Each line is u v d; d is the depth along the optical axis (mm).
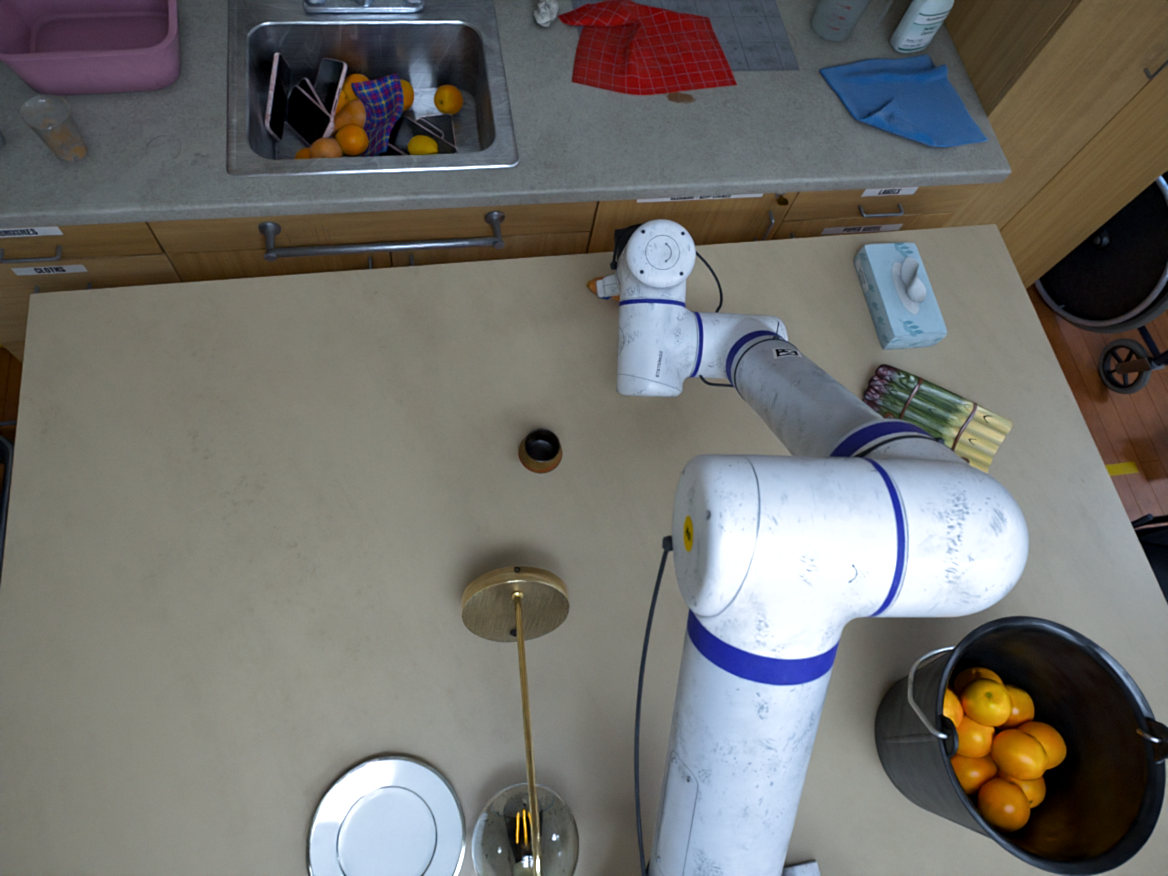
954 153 1725
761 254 1568
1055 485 1445
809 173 1649
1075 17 1549
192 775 1088
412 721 1150
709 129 1662
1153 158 2043
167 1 1565
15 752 1072
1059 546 1396
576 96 1651
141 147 1464
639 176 1588
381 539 1249
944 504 608
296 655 1166
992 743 1091
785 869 1127
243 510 1240
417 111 1799
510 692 1183
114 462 1244
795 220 1844
